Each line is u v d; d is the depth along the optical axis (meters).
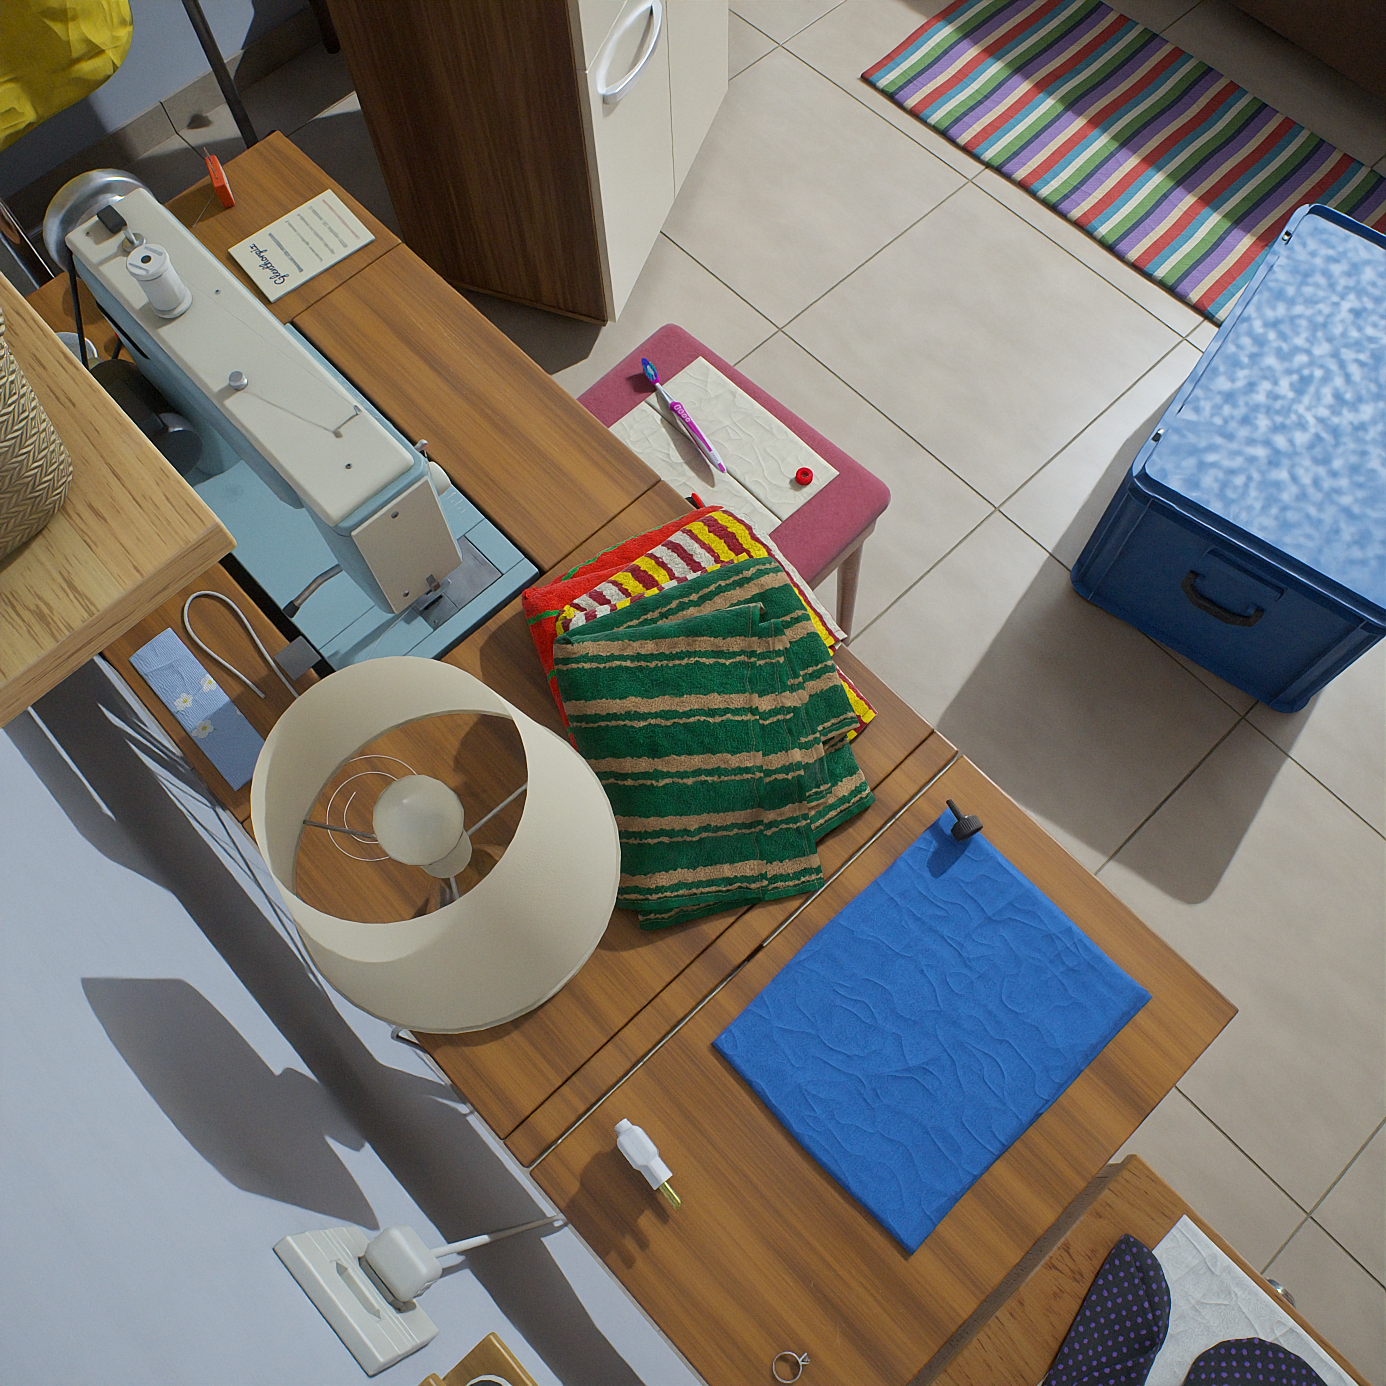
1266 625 1.646
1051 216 2.135
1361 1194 1.525
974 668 1.811
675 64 1.857
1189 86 2.239
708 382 1.481
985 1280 0.818
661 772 0.884
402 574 0.886
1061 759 1.755
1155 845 1.704
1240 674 1.776
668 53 1.811
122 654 1.008
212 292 0.867
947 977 0.894
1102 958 0.896
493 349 1.117
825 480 1.426
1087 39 2.292
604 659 0.892
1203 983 0.890
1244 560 1.545
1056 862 0.927
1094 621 1.836
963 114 2.217
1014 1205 0.836
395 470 0.809
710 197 2.163
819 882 0.921
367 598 1.019
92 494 0.437
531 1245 1.160
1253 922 1.660
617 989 0.897
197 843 1.270
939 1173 0.842
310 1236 0.589
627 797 0.888
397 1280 0.615
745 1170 0.848
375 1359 0.542
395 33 1.569
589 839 0.673
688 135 2.044
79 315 0.971
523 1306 0.925
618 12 1.564
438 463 1.072
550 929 0.649
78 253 0.887
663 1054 0.879
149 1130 0.542
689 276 2.097
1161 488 1.553
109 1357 0.366
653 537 1.019
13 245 1.150
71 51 1.121
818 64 2.285
